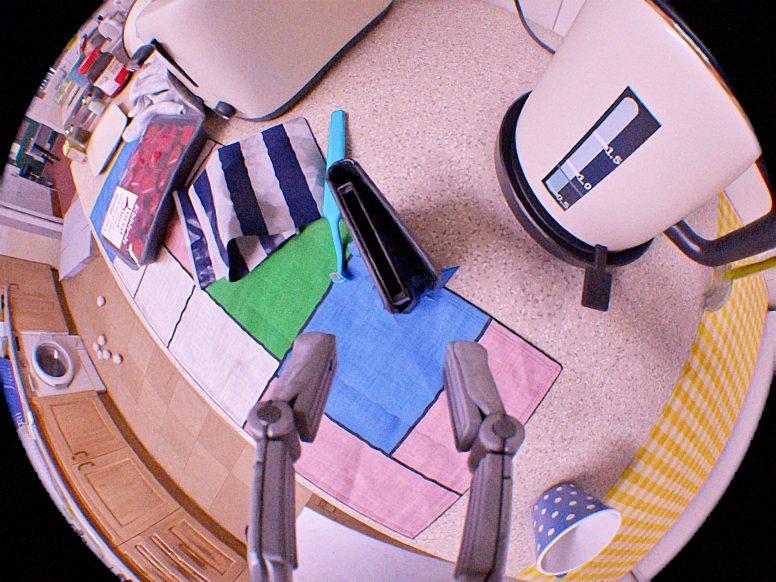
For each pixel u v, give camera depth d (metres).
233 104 0.233
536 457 0.214
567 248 0.207
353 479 0.231
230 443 1.193
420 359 0.234
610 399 0.208
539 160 0.176
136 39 0.250
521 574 0.193
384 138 0.255
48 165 2.095
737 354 0.169
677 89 0.050
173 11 0.097
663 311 0.206
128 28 0.235
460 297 0.234
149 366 1.294
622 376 0.209
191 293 0.267
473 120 0.247
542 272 0.228
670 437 0.186
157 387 1.277
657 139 0.080
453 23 0.261
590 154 0.127
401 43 0.265
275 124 0.272
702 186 0.076
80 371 1.198
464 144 0.246
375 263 0.141
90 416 0.997
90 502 0.503
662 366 0.201
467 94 0.250
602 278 0.183
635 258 0.196
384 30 0.270
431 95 0.254
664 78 0.053
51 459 0.437
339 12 0.209
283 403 0.069
